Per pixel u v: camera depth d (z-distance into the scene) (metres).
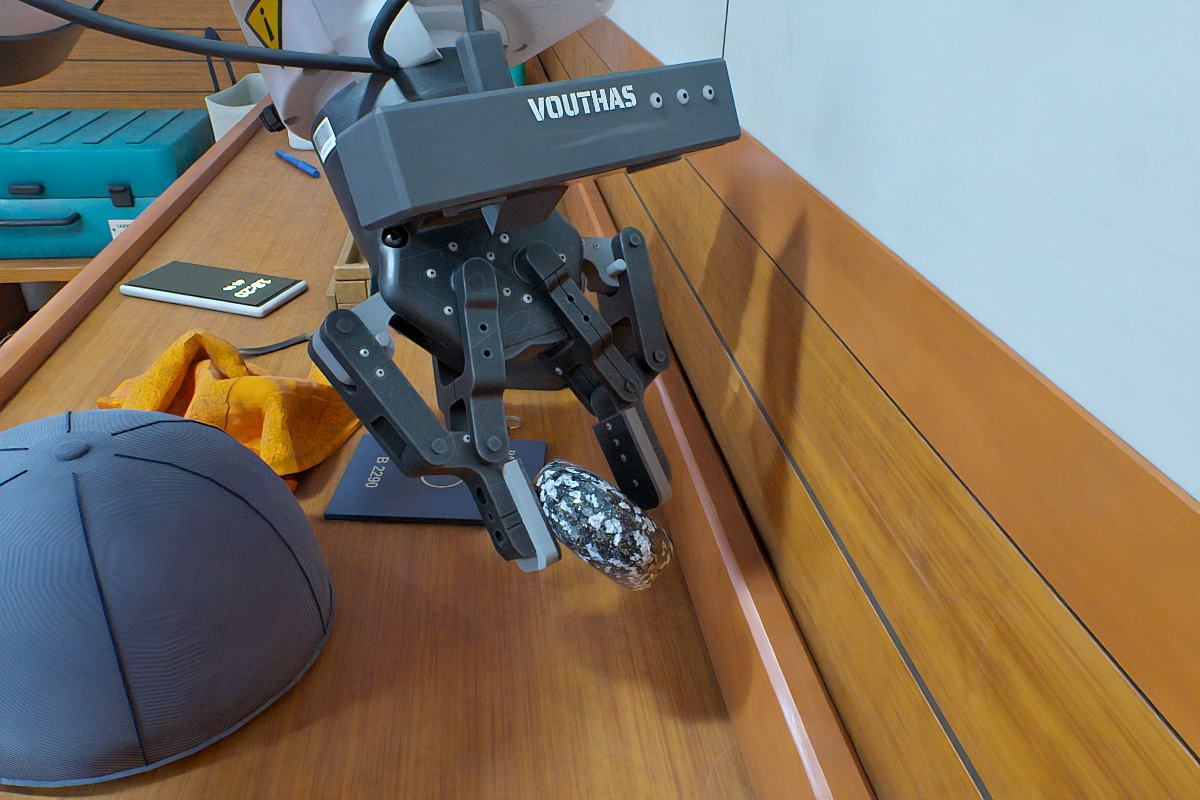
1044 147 0.185
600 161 0.242
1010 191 0.198
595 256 0.333
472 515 0.503
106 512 0.340
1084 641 0.179
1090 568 0.175
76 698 0.327
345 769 0.360
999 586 0.209
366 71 0.270
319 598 0.408
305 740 0.372
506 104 0.224
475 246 0.299
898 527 0.260
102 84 1.975
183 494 0.357
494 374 0.283
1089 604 0.175
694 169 0.490
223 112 1.690
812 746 0.293
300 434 0.546
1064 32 0.177
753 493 0.404
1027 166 0.191
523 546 0.284
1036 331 0.191
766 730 0.330
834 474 0.307
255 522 0.374
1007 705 0.208
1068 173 0.178
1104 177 0.168
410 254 0.285
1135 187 0.160
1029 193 0.191
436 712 0.386
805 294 0.324
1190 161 0.147
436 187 0.212
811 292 0.318
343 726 0.379
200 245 0.896
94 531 0.334
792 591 0.356
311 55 0.258
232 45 0.244
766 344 0.376
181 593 0.340
